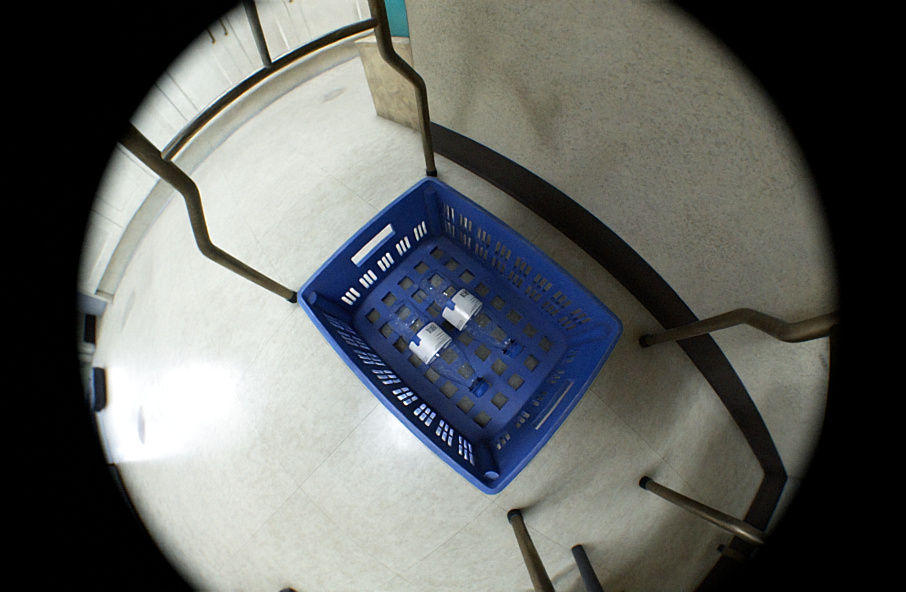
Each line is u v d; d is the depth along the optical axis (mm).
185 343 451
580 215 437
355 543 339
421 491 378
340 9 557
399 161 584
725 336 309
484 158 497
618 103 207
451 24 225
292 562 306
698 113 134
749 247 184
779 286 161
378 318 454
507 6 159
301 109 739
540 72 240
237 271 299
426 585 311
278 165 619
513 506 367
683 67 104
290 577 289
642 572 282
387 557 332
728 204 181
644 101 177
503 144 427
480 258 462
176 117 404
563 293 339
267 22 382
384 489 378
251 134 723
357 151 607
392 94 527
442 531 354
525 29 184
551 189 439
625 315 463
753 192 137
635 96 181
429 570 324
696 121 144
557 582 303
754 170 119
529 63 235
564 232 510
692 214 242
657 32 90
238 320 469
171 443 362
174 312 479
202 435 383
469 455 310
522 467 243
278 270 502
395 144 608
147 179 455
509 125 374
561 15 139
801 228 94
